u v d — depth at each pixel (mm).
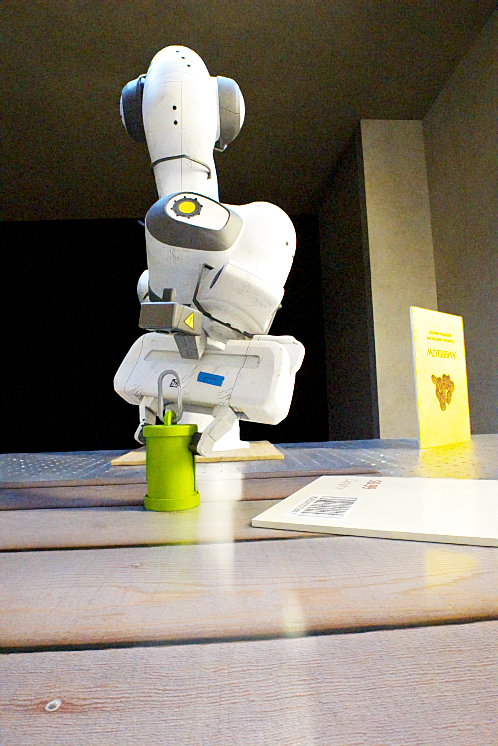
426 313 856
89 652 158
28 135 3318
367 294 3299
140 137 744
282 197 4534
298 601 195
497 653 147
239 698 130
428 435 825
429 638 159
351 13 2354
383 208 3245
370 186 3253
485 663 141
